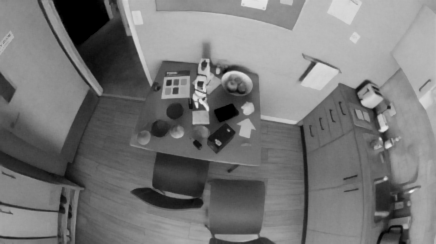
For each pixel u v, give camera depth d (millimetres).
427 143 325
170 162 1074
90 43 2414
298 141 1758
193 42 1006
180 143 859
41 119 801
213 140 774
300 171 1574
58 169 1110
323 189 1103
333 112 1168
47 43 674
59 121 1068
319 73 981
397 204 476
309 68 1045
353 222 628
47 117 884
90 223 1026
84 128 1520
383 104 898
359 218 591
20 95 498
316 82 1065
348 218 692
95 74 1977
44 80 772
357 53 764
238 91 1038
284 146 1709
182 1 712
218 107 998
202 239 1168
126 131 1601
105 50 2282
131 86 1910
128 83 1931
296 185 1492
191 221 1247
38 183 552
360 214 598
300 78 1164
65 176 1196
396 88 714
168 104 973
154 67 1266
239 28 866
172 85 1042
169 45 1040
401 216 390
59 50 865
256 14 747
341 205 819
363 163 722
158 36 965
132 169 1412
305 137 1609
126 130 1607
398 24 362
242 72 1177
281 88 1323
